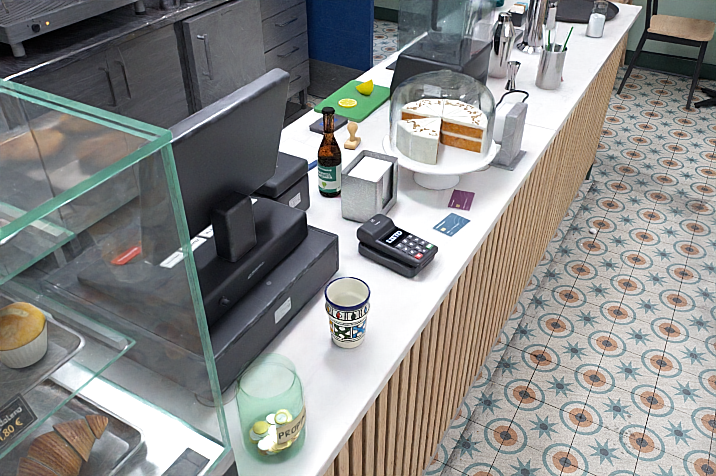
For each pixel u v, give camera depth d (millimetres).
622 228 3046
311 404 1071
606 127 3897
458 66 1837
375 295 1292
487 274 1825
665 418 2159
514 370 2331
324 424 1039
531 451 2055
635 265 2820
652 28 3986
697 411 2183
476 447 2067
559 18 2672
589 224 3073
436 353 1567
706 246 2932
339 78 4040
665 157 3599
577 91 2102
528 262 2436
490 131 1678
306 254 1239
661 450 2060
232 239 1089
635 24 4544
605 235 3001
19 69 2304
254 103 1017
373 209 1454
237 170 1082
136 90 2792
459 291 1565
